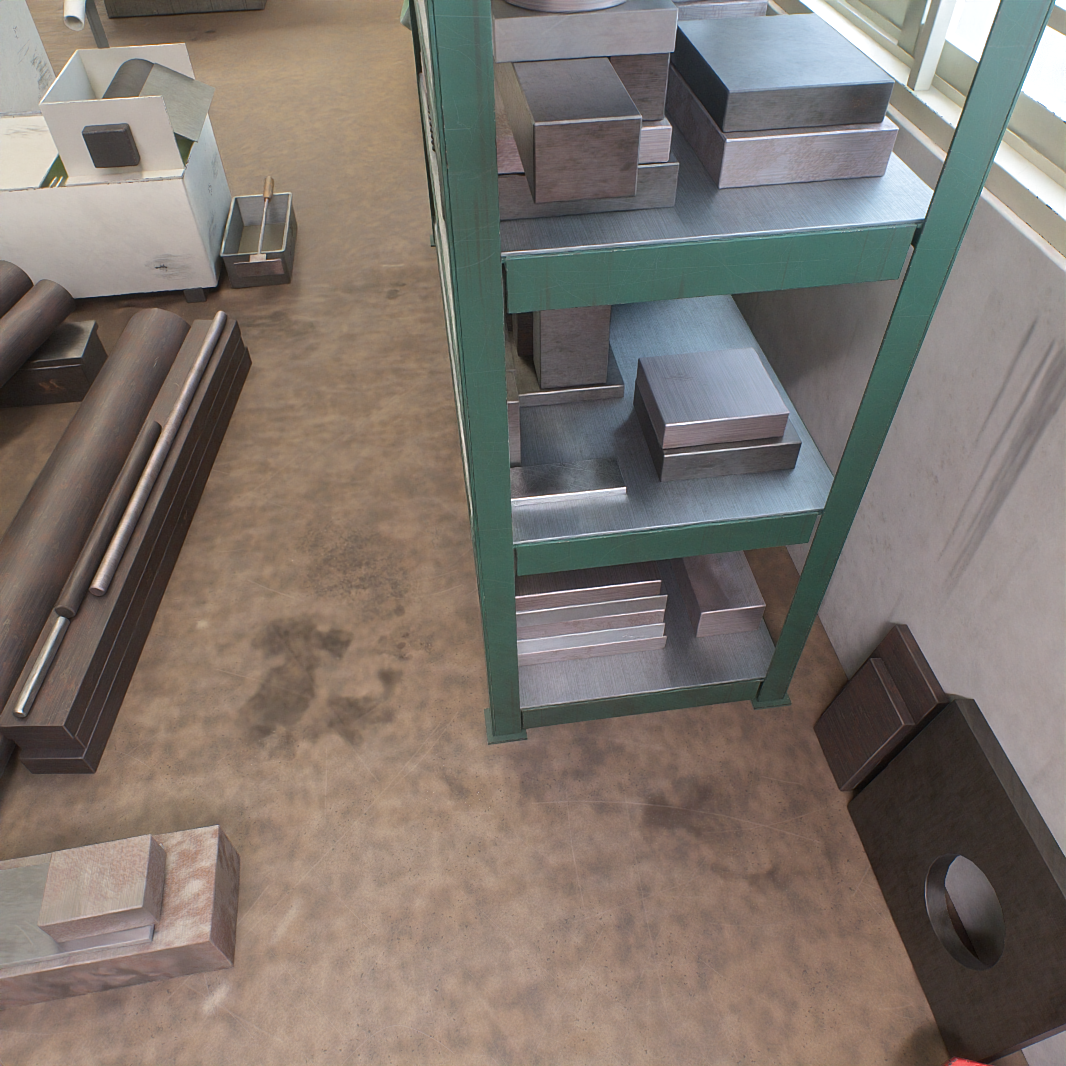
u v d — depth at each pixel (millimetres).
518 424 1045
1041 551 898
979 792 996
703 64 822
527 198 765
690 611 1393
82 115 1903
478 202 693
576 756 1313
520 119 664
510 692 1244
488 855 1208
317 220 2537
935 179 1012
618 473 1079
